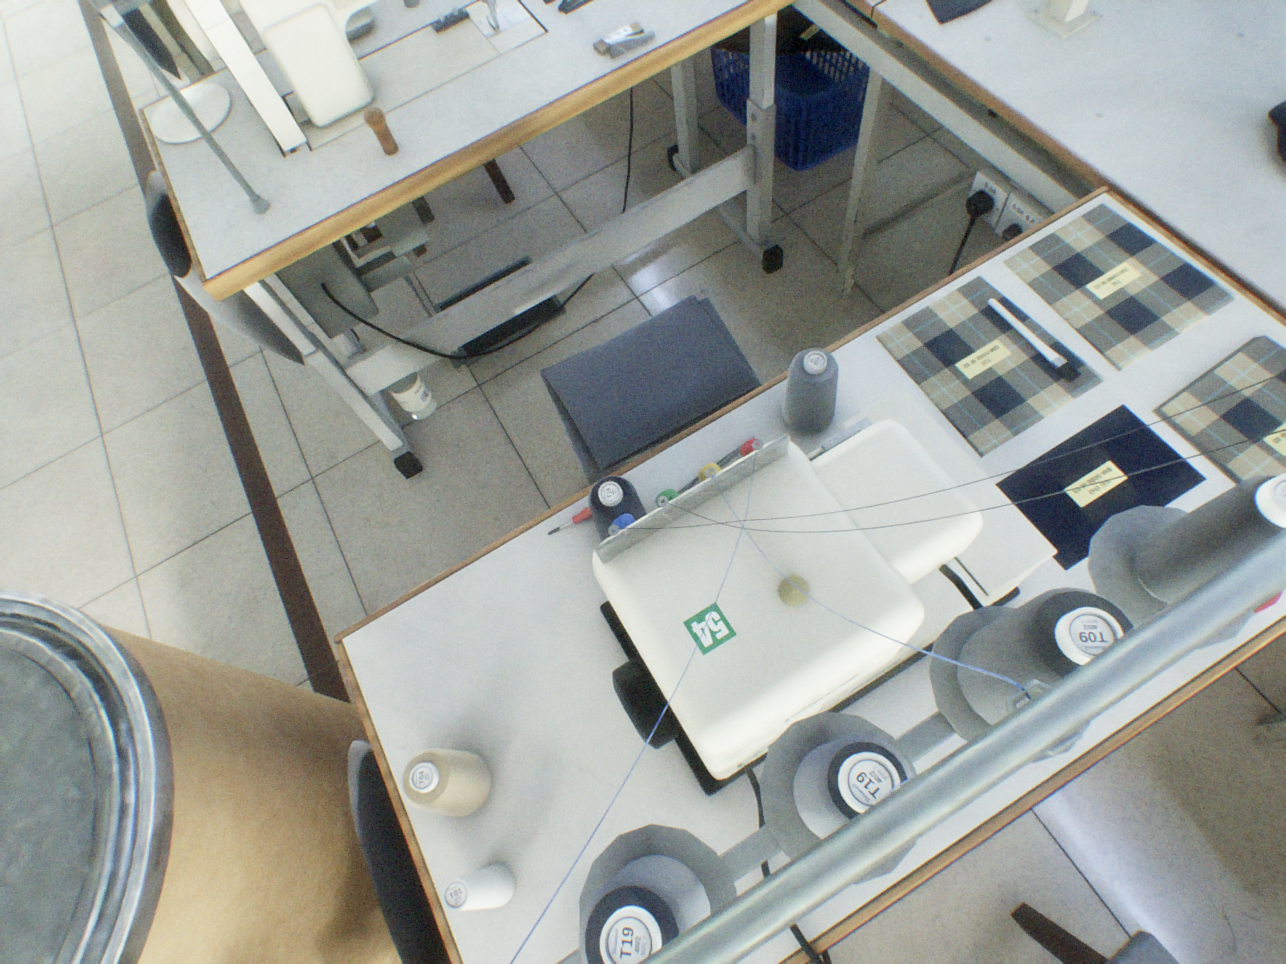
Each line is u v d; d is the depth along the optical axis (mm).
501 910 718
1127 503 801
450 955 709
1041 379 880
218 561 1811
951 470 716
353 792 865
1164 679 723
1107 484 814
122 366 2143
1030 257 958
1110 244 949
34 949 618
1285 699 1358
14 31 3058
